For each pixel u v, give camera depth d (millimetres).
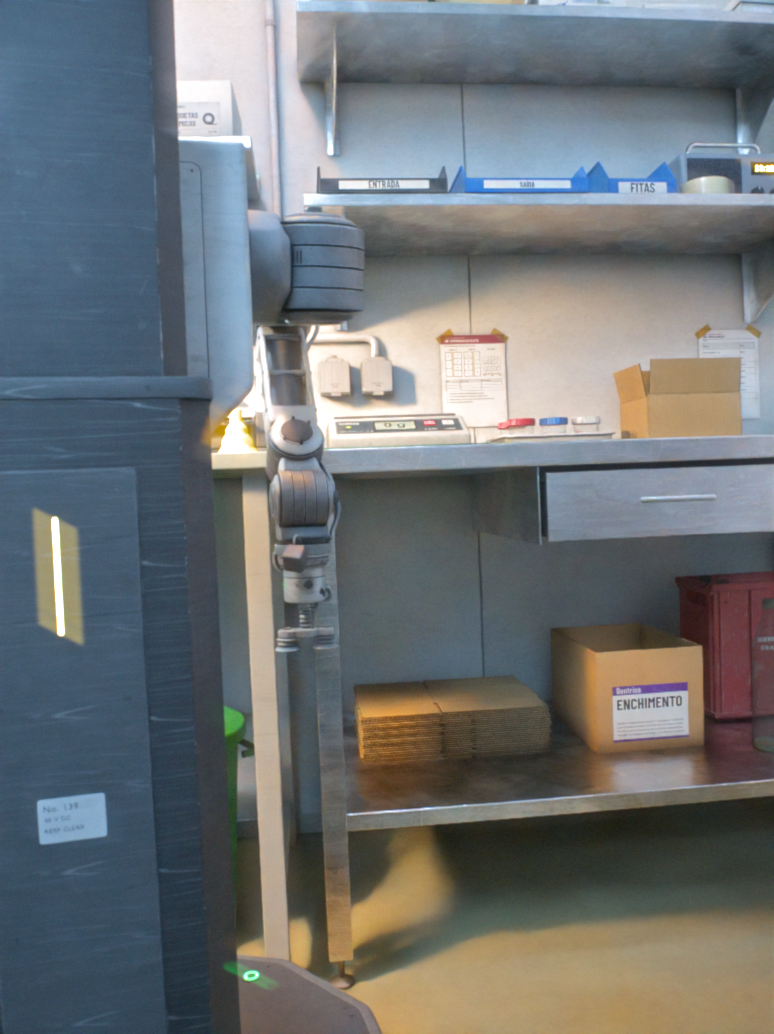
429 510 2030
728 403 1825
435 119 2004
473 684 1830
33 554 579
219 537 1926
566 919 1566
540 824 2018
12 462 576
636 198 1685
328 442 1727
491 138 2019
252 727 2005
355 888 1727
